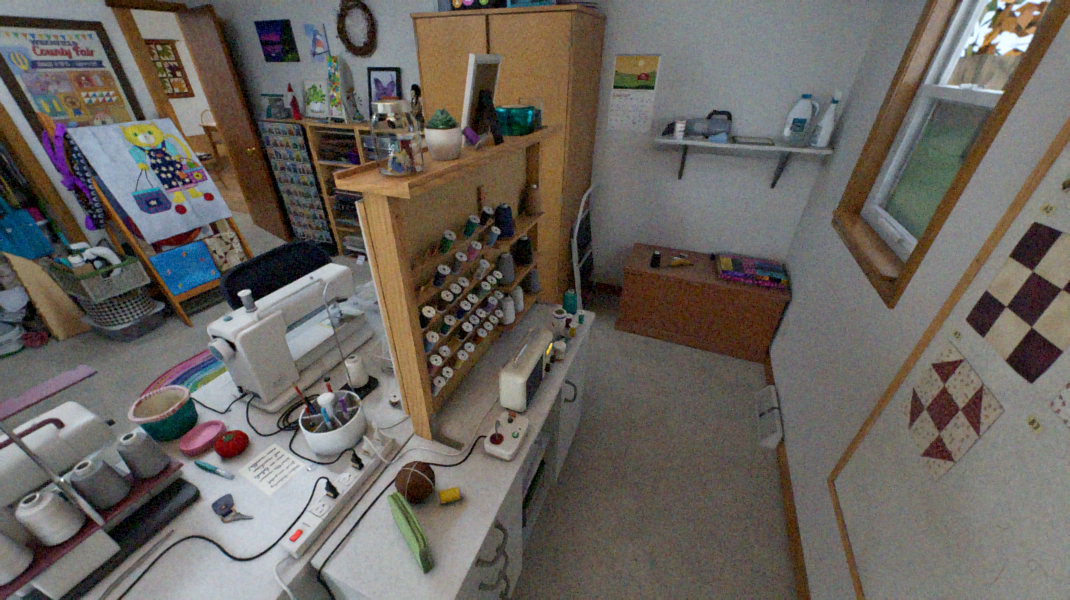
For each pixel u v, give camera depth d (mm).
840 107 2105
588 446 1945
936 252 1083
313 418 1054
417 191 707
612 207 2872
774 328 2338
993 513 718
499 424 1073
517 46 2040
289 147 3388
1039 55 873
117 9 4125
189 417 1109
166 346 2639
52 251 2824
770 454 1903
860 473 1155
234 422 1148
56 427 773
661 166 2605
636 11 2261
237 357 1095
